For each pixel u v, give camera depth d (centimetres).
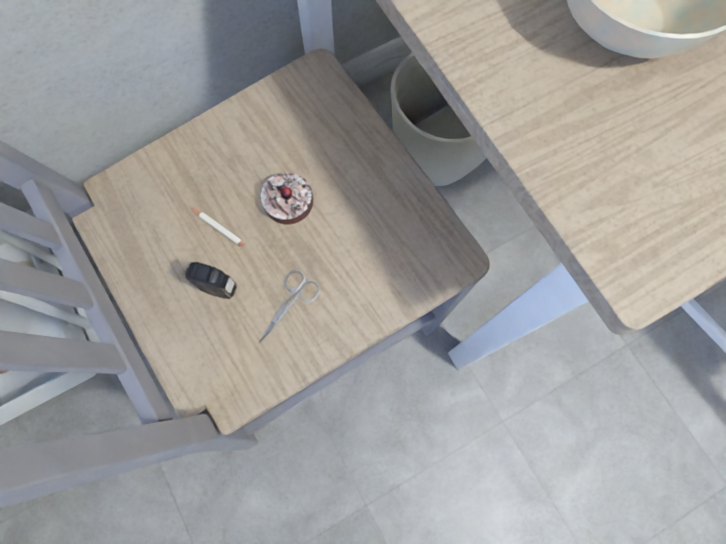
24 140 93.1
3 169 57.8
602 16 38.4
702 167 41.5
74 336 96.3
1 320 101.3
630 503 102.5
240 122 74.4
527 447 105.4
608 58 44.5
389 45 122.6
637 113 43.0
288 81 76.5
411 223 70.0
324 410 107.3
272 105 75.3
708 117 42.9
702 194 40.9
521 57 44.5
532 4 46.2
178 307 66.4
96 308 56.3
